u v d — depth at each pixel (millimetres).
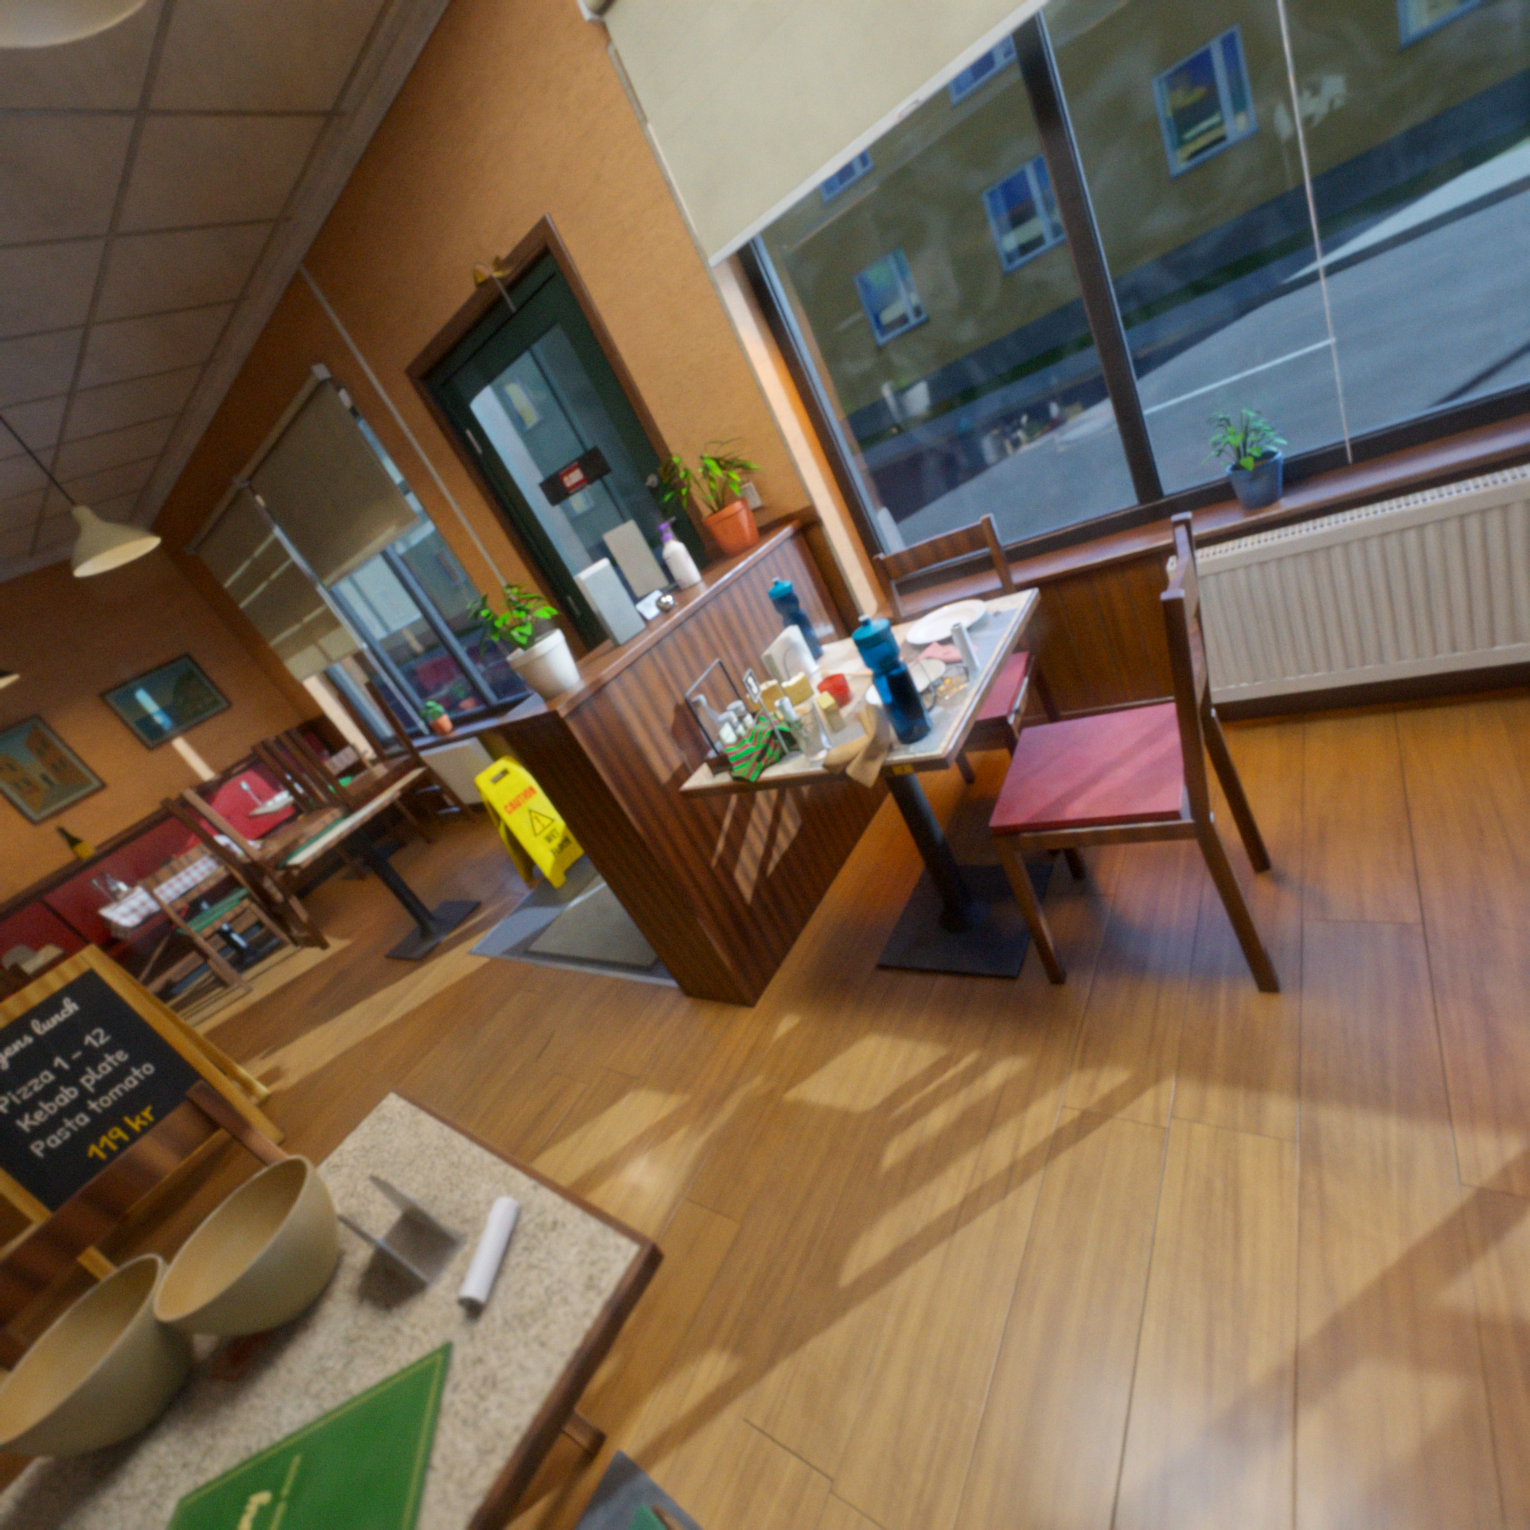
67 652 4996
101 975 2501
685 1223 1598
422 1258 842
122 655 5211
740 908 2087
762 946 2138
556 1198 828
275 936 4930
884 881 2302
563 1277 736
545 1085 2234
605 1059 2205
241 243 2830
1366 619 1759
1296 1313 1021
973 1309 1207
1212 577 1876
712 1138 1761
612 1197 1752
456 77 2247
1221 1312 1058
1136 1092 1381
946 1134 1488
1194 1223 1164
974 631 1676
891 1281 1302
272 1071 3217
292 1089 2986
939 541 2131
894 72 1680
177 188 2371
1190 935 1615
